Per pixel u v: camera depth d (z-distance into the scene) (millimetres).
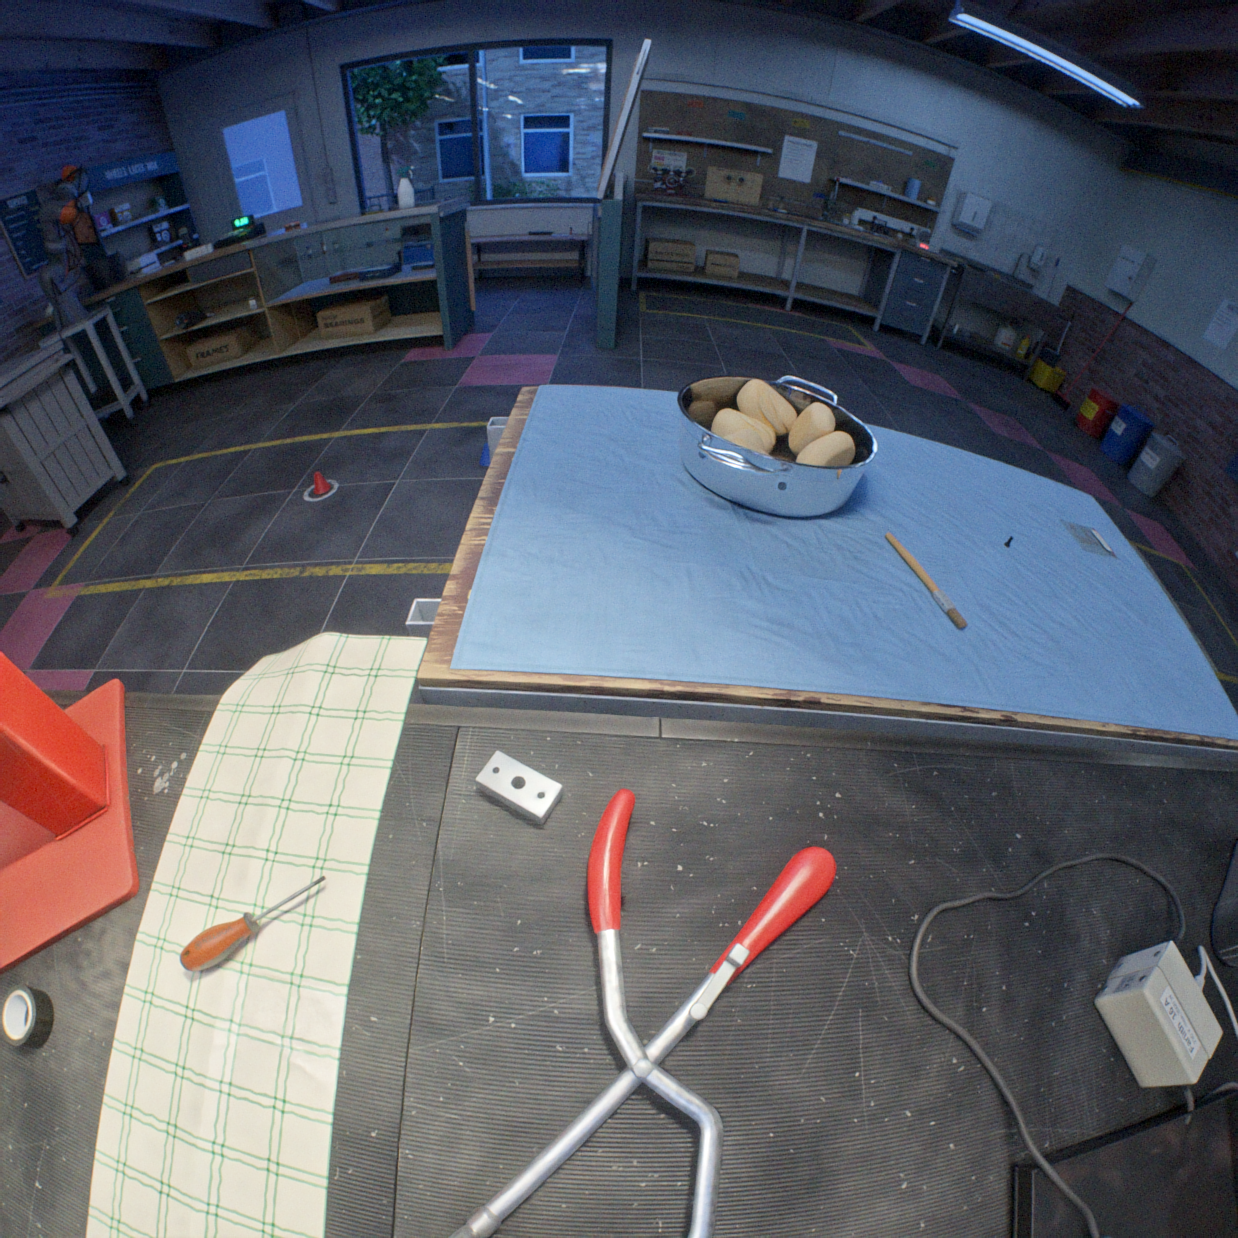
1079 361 3409
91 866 358
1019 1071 314
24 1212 196
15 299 1790
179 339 2651
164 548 1803
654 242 3469
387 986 350
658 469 675
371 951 363
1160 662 564
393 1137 293
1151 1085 275
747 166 3072
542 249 3906
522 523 600
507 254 3940
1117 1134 260
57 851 360
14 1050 266
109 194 2079
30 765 303
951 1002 349
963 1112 301
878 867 411
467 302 2930
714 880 404
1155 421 2725
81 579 1724
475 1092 316
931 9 1462
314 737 453
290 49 1962
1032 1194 235
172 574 1709
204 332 2876
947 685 503
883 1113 307
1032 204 2704
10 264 1629
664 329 3160
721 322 3376
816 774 456
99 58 1221
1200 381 2181
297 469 2075
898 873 408
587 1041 339
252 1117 284
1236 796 455
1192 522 2573
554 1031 342
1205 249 1759
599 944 358
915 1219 260
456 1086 317
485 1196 277
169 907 360
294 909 372
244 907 366
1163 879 388
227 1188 251
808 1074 326
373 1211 262
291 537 1801
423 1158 287
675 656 502
